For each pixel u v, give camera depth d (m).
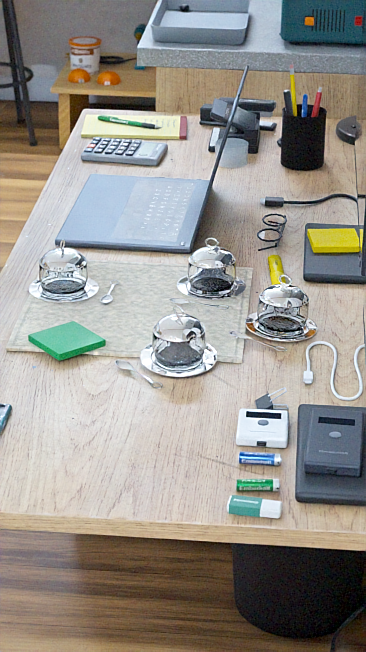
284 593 2.610
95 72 5.164
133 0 5.433
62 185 2.618
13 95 5.612
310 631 2.648
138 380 1.947
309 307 2.164
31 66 5.572
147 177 2.624
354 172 2.704
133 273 2.256
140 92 4.982
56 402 1.888
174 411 1.872
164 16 3.285
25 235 2.401
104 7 5.453
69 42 5.124
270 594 2.624
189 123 2.955
